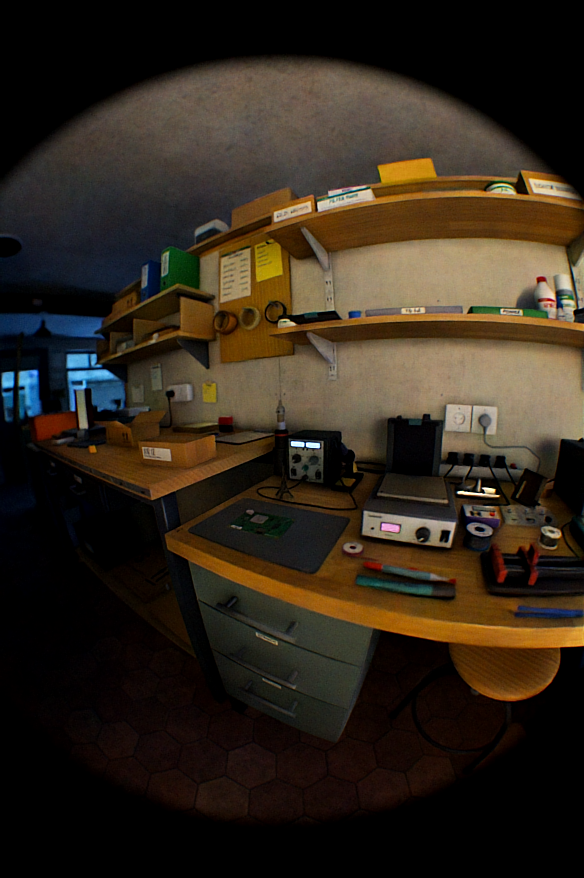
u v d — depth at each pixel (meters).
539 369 0.577
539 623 0.186
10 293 1.600
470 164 0.710
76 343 3.965
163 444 0.605
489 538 0.393
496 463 0.662
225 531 0.502
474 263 0.607
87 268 1.761
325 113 0.601
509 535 0.385
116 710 0.567
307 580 0.359
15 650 0.640
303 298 0.930
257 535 0.486
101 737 0.435
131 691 0.671
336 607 0.318
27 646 0.696
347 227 0.652
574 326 0.347
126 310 1.181
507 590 0.252
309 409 1.010
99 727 0.471
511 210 0.375
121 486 0.552
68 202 0.882
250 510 0.577
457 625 0.236
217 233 1.037
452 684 0.643
